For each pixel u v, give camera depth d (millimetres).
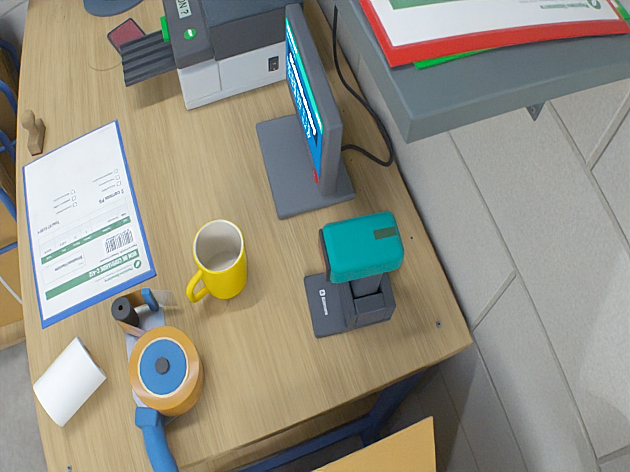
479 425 906
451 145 755
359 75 1043
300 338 790
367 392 763
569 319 574
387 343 795
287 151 914
